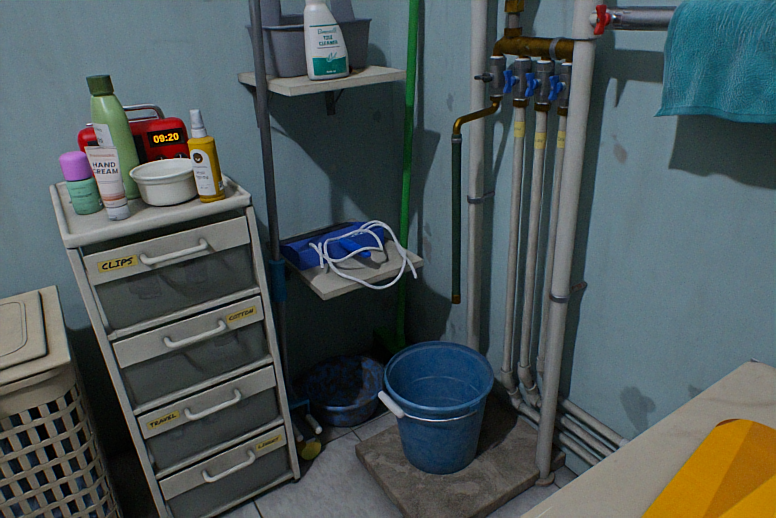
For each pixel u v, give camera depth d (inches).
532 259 44.52
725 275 33.77
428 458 48.91
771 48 25.03
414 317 69.43
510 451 52.04
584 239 42.41
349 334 67.96
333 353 67.63
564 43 35.77
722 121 31.36
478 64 43.18
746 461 8.44
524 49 38.57
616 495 8.14
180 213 36.76
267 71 47.20
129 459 55.74
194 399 42.50
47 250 46.32
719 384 10.32
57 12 41.03
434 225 59.59
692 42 27.86
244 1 47.83
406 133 53.94
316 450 54.40
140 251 36.28
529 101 43.16
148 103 42.32
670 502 7.85
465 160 51.95
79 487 41.74
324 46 41.53
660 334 38.99
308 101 54.28
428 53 52.09
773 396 9.84
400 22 54.43
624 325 41.49
